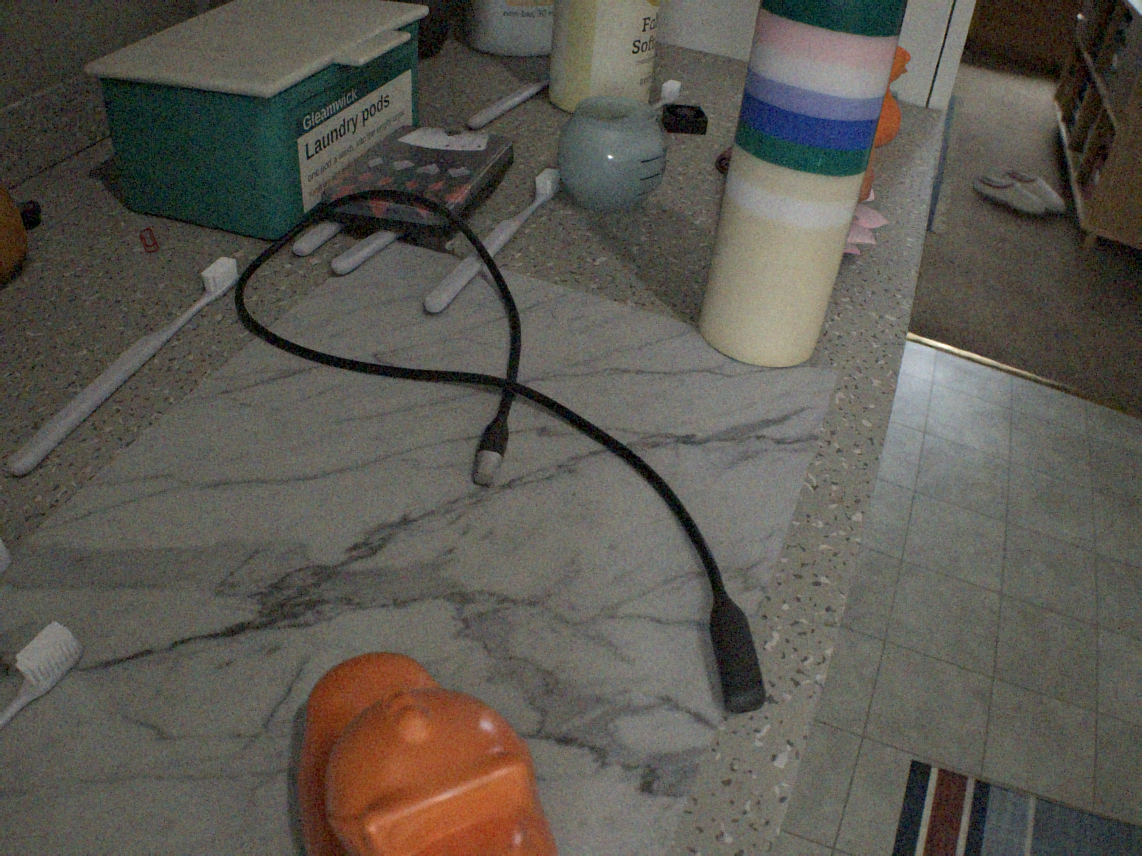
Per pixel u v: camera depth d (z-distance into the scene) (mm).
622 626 320
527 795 187
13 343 426
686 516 356
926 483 1712
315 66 473
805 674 309
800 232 397
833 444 407
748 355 443
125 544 330
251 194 492
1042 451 1814
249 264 494
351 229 530
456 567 336
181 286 474
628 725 288
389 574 331
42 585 310
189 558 328
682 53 852
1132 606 1484
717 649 302
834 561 352
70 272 480
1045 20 4127
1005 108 3673
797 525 366
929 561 1552
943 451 1791
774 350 439
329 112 507
